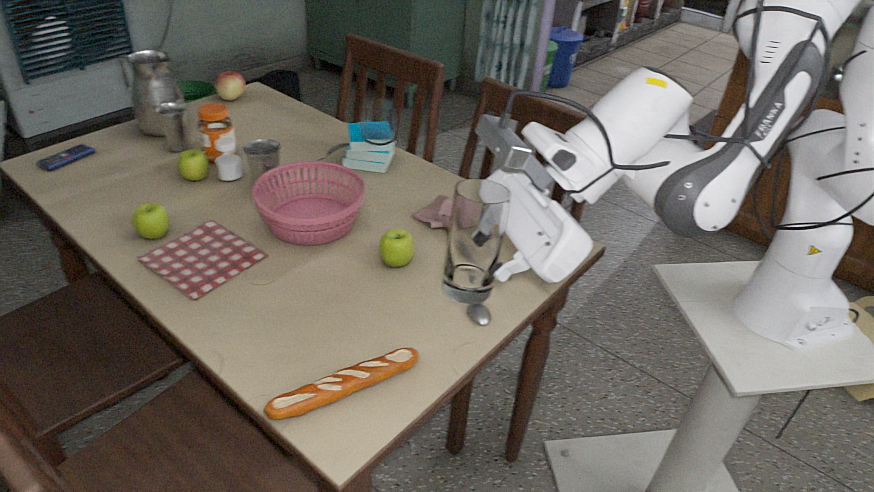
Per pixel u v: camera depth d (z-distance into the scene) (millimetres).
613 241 2570
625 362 1999
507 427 1757
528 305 1075
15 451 631
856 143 842
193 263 1095
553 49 3590
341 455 803
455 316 1039
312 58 3961
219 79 1656
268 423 838
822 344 1061
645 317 2188
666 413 1834
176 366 1315
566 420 1791
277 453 1143
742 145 655
